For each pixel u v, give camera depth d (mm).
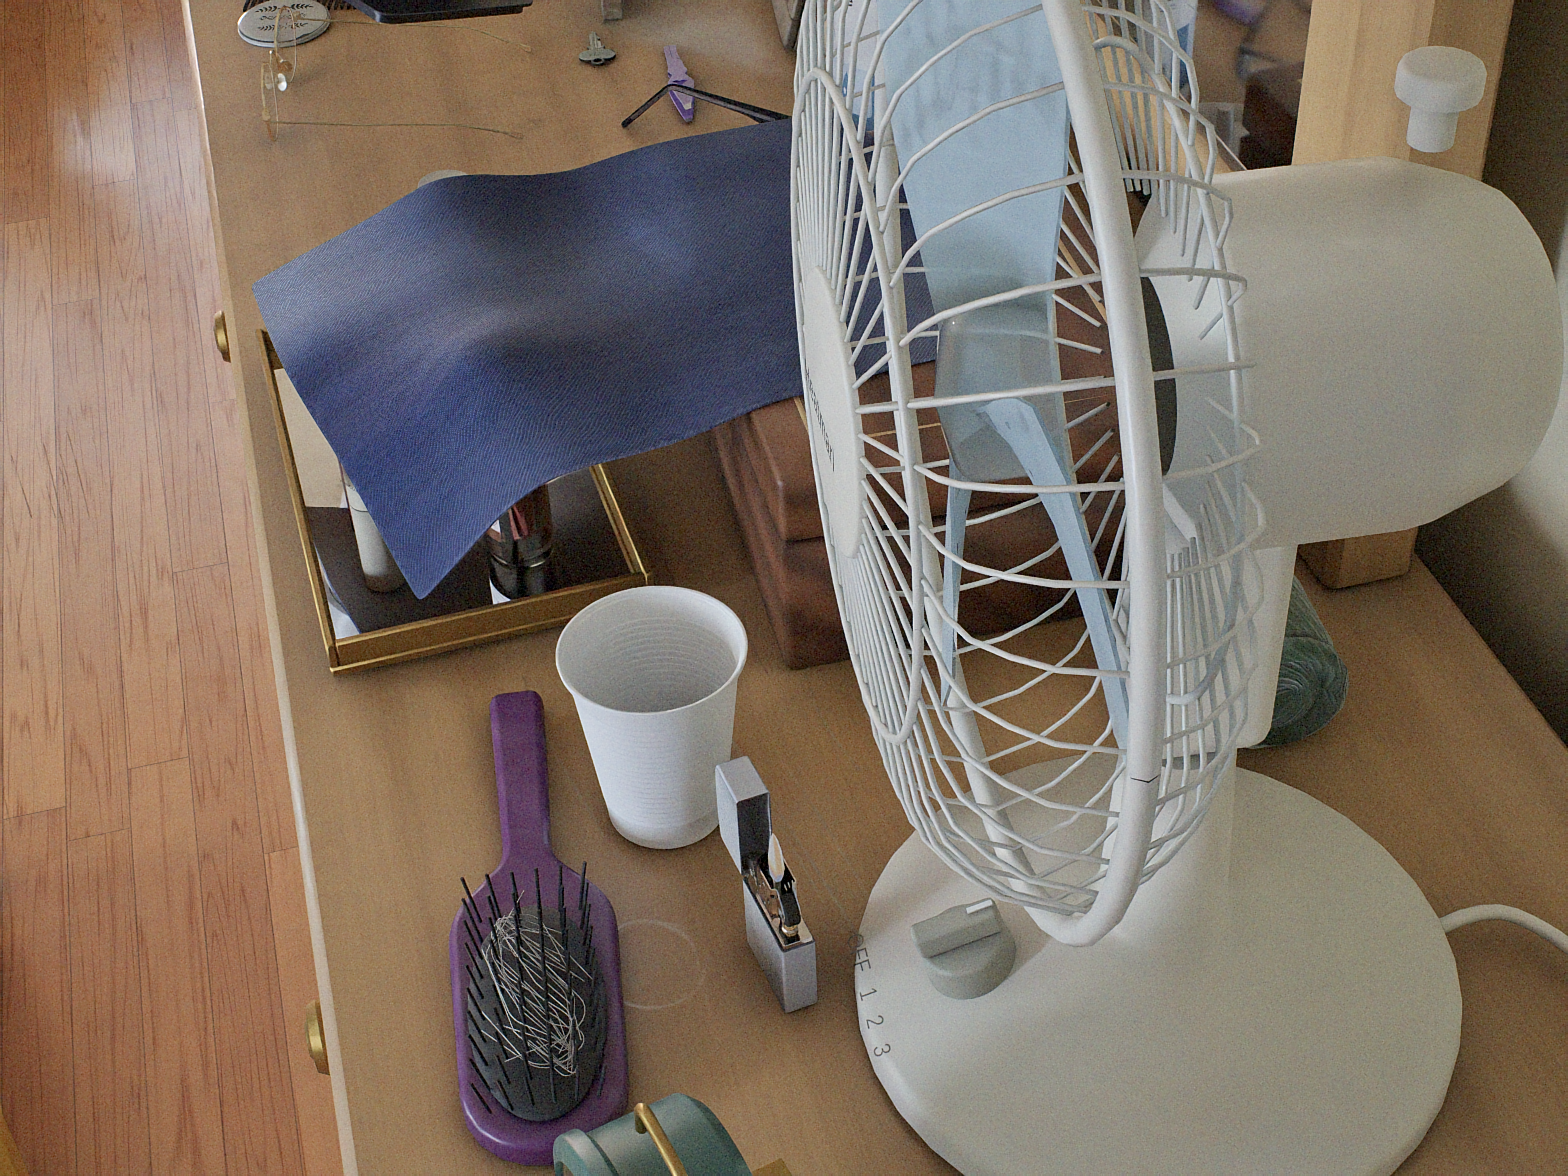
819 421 605
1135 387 451
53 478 2408
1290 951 740
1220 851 713
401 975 799
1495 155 906
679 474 1022
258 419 1068
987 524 889
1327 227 565
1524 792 848
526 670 922
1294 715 861
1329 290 557
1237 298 503
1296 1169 698
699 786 819
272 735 2085
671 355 918
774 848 750
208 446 2443
